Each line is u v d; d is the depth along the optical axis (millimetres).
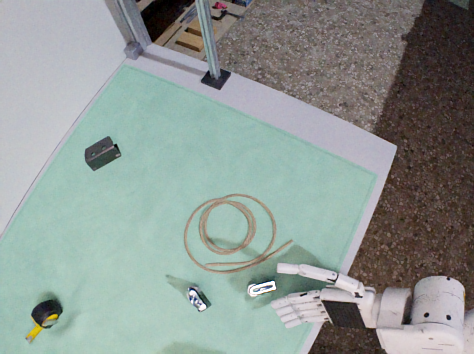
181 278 618
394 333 335
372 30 1879
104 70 774
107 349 566
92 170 709
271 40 1854
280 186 680
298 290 602
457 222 1417
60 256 637
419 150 1564
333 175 685
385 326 352
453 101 1672
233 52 1827
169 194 682
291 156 704
